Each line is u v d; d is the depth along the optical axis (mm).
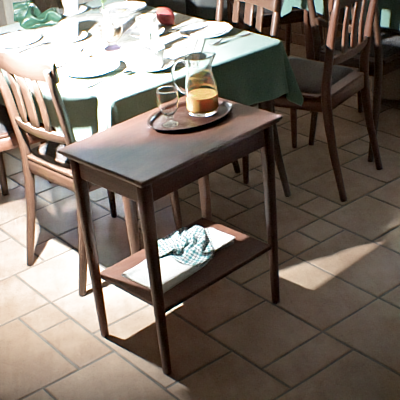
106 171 2650
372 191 3898
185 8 4522
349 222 3672
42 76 3012
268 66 3405
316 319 3094
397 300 3146
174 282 2924
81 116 3186
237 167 4157
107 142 2825
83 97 3139
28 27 3900
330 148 3756
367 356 2886
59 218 3934
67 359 3020
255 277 3372
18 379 2940
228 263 3009
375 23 3883
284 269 3400
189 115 2952
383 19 4029
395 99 4656
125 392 2836
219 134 2801
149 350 3023
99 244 3698
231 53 3346
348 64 4114
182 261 3024
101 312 3062
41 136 3211
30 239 3548
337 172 3786
